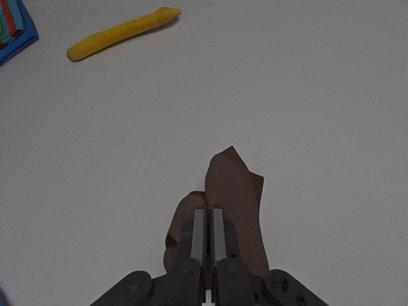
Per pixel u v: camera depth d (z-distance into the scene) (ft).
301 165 1.216
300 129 1.279
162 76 1.497
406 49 1.363
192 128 1.355
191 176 1.264
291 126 1.291
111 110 1.458
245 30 1.541
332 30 1.463
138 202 1.251
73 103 1.508
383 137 1.214
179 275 0.276
